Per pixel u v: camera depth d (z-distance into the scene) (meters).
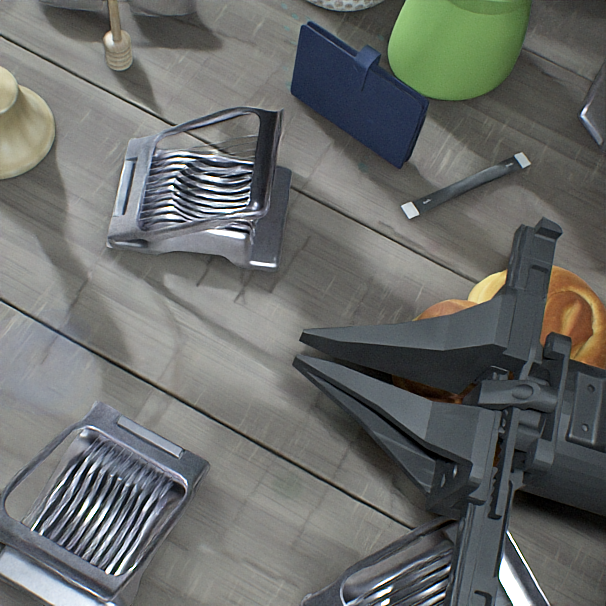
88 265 0.691
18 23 0.769
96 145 0.731
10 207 0.703
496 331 0.382
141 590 0.605
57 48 0.763
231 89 0.764
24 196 0.708
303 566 0.620
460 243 0.728
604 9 0.835
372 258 0.716
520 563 0.547
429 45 0.724
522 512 0.649
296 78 0.742
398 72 0.766
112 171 0.724
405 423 0.379
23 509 0.618
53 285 0.682
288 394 0.666
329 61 0.700
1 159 0.703
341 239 0.720
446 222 0.734
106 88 0.753
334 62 0.697
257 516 0.630
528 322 0.393
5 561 0.595
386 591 0.592
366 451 0.656
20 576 0.593
